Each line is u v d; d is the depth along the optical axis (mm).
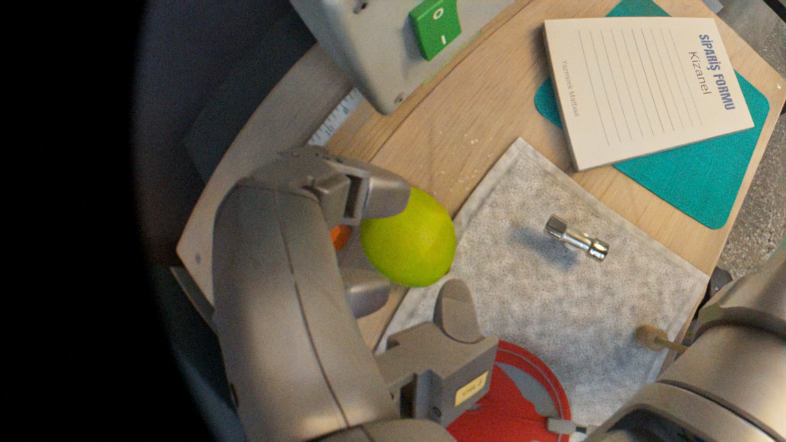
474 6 136
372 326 139
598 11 353
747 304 101
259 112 104
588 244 245
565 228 236
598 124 300
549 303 235
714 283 544
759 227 1551
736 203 391
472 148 237
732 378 79
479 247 215
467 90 245
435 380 60
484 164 240
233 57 102
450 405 63
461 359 73
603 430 66
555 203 266
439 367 64
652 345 251
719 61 418
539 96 286
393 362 52
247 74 102
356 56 74
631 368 255
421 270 149
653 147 328
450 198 214
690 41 399
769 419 69
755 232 1528
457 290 109
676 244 330
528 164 261
